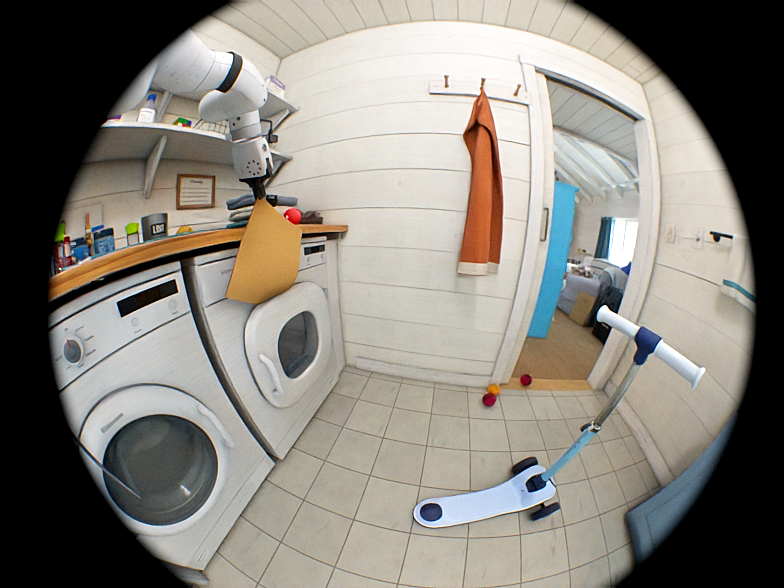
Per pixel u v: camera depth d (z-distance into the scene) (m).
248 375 0.482
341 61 0.566
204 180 0.584
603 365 0.944
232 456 0.382
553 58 0.318
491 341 1.034
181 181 0.460
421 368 1.175
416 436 0.823
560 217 1.314
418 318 1.072
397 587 0.206
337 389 1.083
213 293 0.354
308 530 0.364
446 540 0.370
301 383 0.698
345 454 0.705
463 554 0.310
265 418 0.540
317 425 0.829
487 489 0.508
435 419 0.922
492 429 0.840
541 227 0.794
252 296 0.442
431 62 0.526
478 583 0.192
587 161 2.416
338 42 0.486
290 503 0.445
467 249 0.773
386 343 1.175
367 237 0.969
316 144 0.816
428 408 0.993
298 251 0.586
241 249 0.389
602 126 0.676
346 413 0.926
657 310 0.580
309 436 0.761
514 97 0.523
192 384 0.303
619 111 0.353
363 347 1.221
